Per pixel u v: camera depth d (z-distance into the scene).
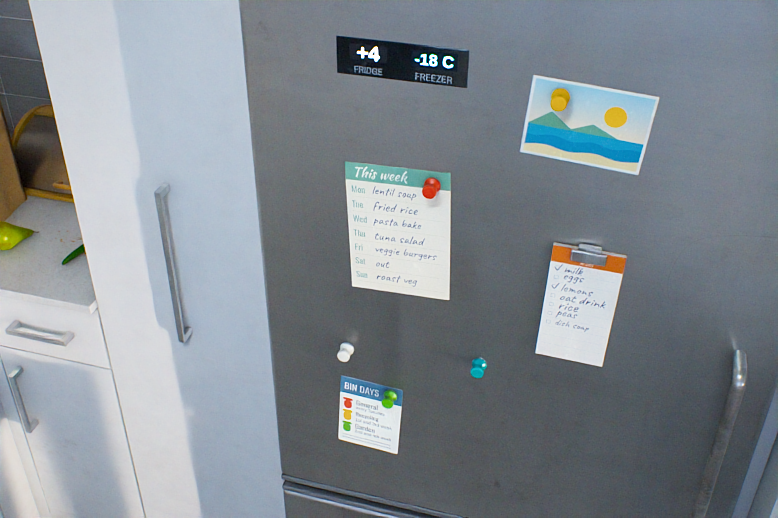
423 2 1.051
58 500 2.186
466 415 1.401
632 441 1.330
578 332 1.238
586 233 1.158
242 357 1.712
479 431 1.412
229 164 1.467
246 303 1.630
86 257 1.870
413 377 1.389
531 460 1.413
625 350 1.242
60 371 1.902
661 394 1.266
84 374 1.883
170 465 1.972
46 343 1.863
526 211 1.166
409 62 1.097
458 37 1.062
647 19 0.987
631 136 1.066
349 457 1.537
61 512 2.212
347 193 1.232
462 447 1.443
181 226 1.573
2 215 1.983
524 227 1.180
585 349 1.250
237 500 1.971
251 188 1.481
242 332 1.675
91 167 1.558
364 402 1.450
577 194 1.131
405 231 1.239
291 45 1.133
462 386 1.369
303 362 1.442
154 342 1.763
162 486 2.025
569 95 1.054
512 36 1.042
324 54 1.126
